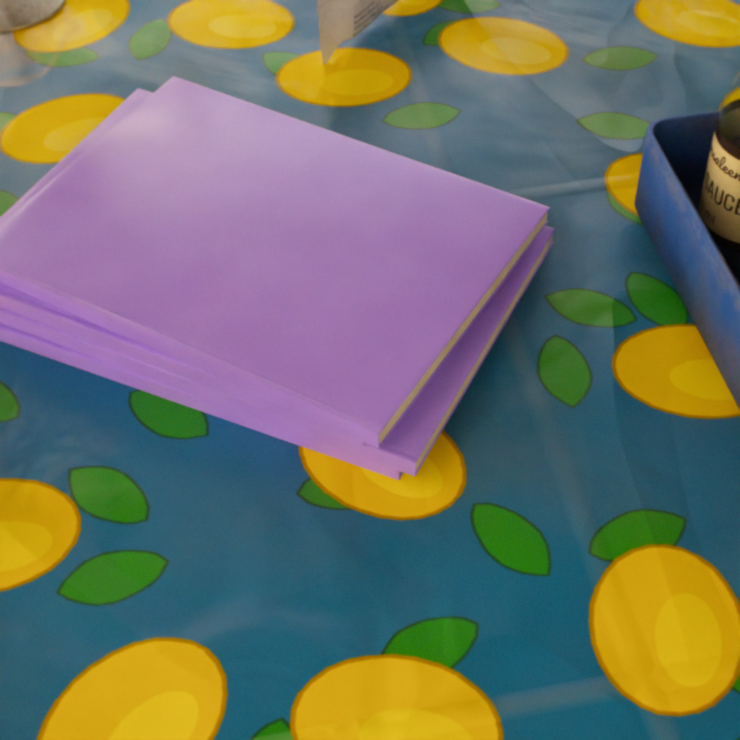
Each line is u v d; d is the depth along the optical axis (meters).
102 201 0.662
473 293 0.616
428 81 0.794
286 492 0.584
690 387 0.626
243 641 0.533
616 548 0.563
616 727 0.506
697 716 0.509
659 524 0.572
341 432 0.577
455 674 0.522
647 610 0.542
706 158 0.700
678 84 0.791
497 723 0.508
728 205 0.641
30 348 0.641
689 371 0.633
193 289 0.618
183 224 0.650
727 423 0.611
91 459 0.598
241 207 0.658
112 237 0.644
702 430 0.608
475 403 0.619
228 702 0.515
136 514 0.576
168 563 0.559
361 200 0.661
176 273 0.626
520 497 0.582
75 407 0.619
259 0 0.856
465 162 0.741
